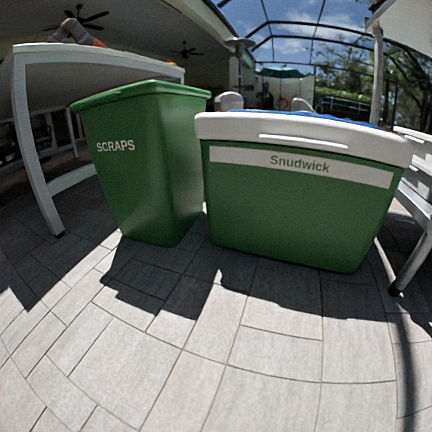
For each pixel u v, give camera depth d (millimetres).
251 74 7712
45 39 2100
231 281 482
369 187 332
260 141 363
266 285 467
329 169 351
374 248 562
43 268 478
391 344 268
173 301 426
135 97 341
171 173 484
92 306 390
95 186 1120
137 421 186
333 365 269
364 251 409
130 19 2871
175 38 4636
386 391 180
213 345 333
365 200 349
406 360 218
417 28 216
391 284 387
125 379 254
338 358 279
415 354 219
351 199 362
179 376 274
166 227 549
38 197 521
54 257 530
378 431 111
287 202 428
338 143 318
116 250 584
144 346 322
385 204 332
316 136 329
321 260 471
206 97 579
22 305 337
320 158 348
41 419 111
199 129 414
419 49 341
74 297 405
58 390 190
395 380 193
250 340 340
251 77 7790
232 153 416
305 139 331
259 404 226
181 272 510
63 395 185
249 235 521
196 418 206
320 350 303
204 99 576
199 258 559
